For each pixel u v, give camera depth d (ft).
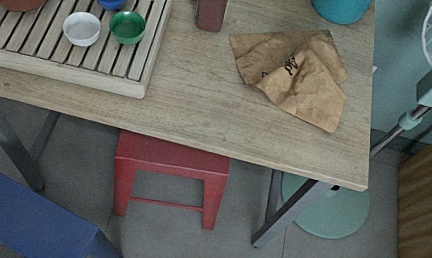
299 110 2.669
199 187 4.948
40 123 5.059
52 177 4.770
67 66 2.454
